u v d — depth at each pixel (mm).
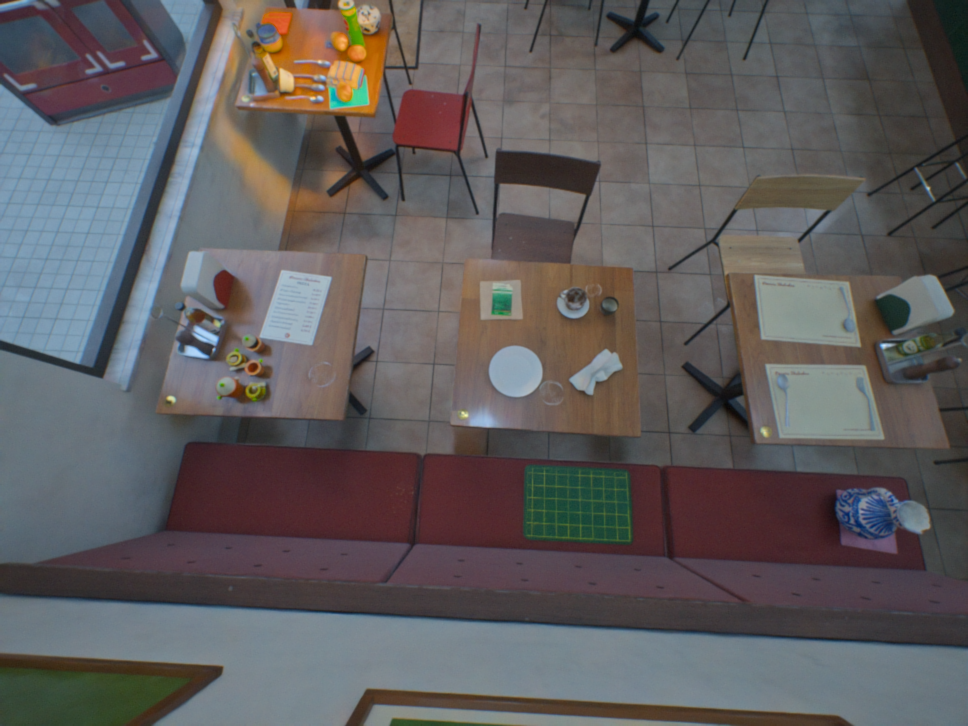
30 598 1057
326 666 758
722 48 2966
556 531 1608
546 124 2767
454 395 1464
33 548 1207
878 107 2810
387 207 2577
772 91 2851
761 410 1449
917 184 2572
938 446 1414
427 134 2168
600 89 2855
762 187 1712
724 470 1681
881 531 1478
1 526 1124
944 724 663
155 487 1646
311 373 1487
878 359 1503
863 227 2538
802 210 2573
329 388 1471
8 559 1145
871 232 2528
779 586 1273
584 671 792
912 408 1452
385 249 2492
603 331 1534
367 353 2267
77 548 1339
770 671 836
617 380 1480
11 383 1132
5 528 1134
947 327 2348
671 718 624
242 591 1055
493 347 1516
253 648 820
